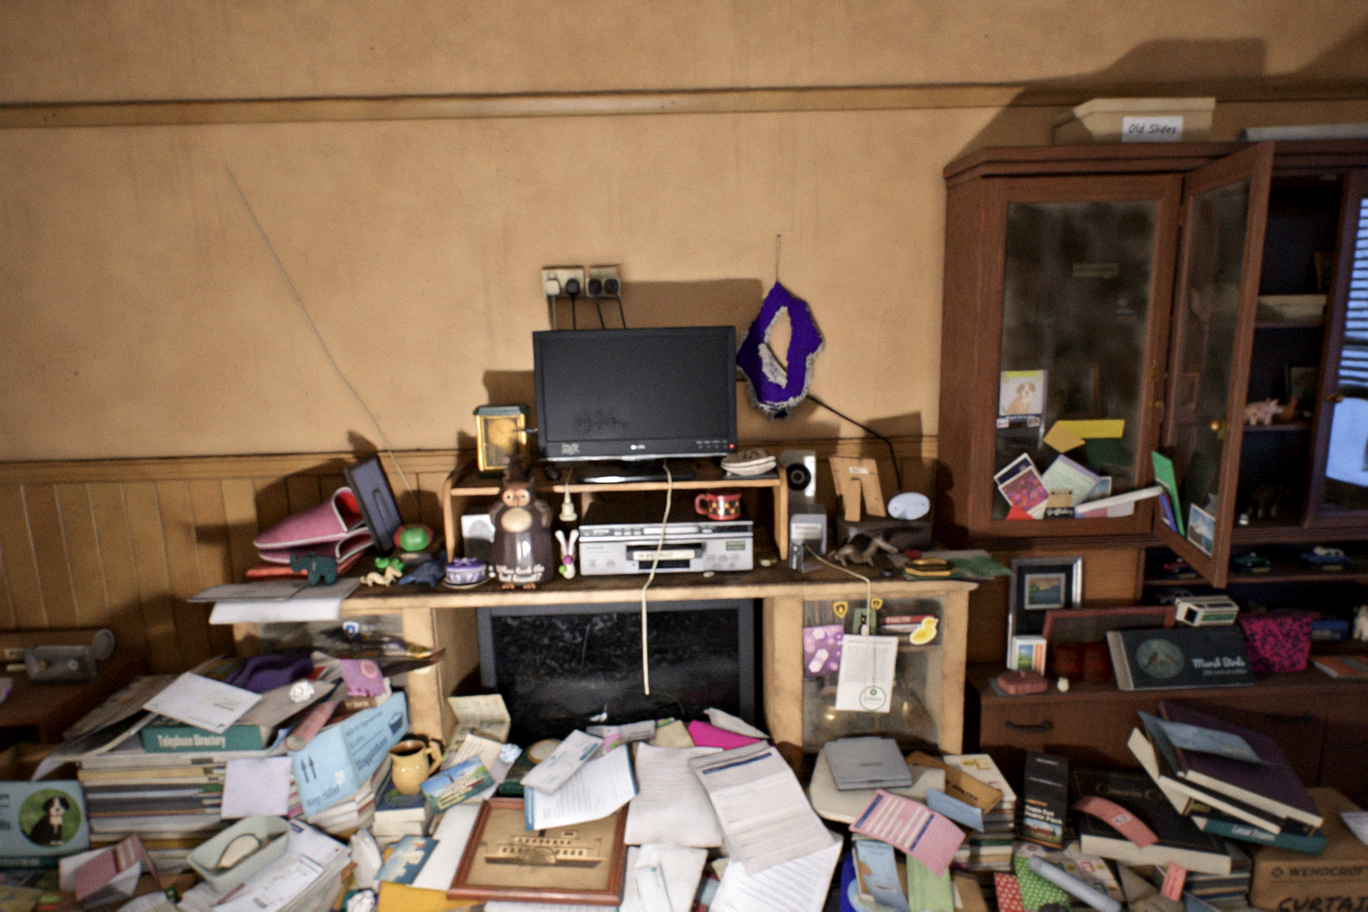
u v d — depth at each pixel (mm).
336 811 1786
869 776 1792
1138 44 2173
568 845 1745
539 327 2280
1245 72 2193
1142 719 1966
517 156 2191
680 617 2048
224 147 2169
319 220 2211
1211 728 1929
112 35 2110
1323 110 2216
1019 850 1870
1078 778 2022
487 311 2268
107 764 1726
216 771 1735
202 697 1663
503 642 2053
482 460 2093
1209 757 1806
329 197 2200
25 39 2108
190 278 2232
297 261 2230
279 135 2167
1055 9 2151
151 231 2206
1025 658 2122
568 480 2021
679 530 1936
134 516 2345
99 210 2193
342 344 2276
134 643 2419
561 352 2022
